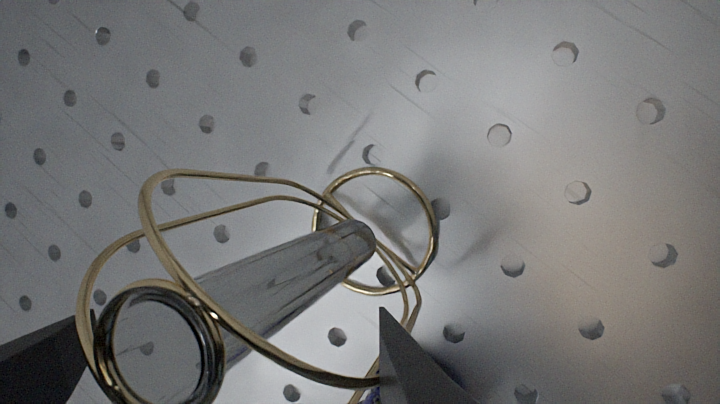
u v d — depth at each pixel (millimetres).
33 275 342
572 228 236
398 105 256
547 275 241
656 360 230
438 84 249
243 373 298
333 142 268
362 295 271
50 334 106
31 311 345
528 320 246
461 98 246
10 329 353
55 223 332
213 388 92
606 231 231
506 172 243
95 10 307
